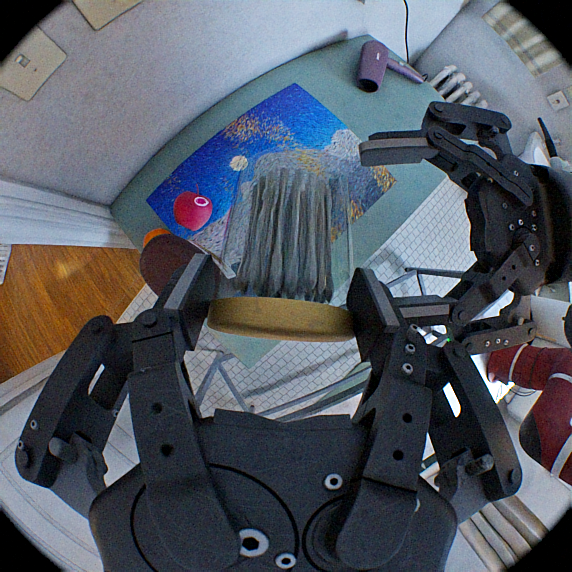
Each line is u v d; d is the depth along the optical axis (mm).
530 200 64
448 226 1321
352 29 352
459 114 75
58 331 1211
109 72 153
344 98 423
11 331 1151
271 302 82
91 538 216
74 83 120
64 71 89
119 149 313
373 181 451
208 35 207
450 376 56
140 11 87
